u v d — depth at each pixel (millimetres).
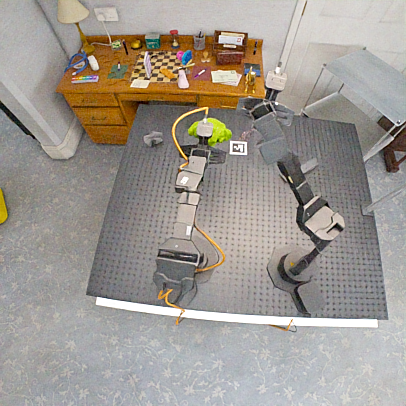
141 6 1499
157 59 1642
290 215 1084
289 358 1503
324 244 631
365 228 1057
